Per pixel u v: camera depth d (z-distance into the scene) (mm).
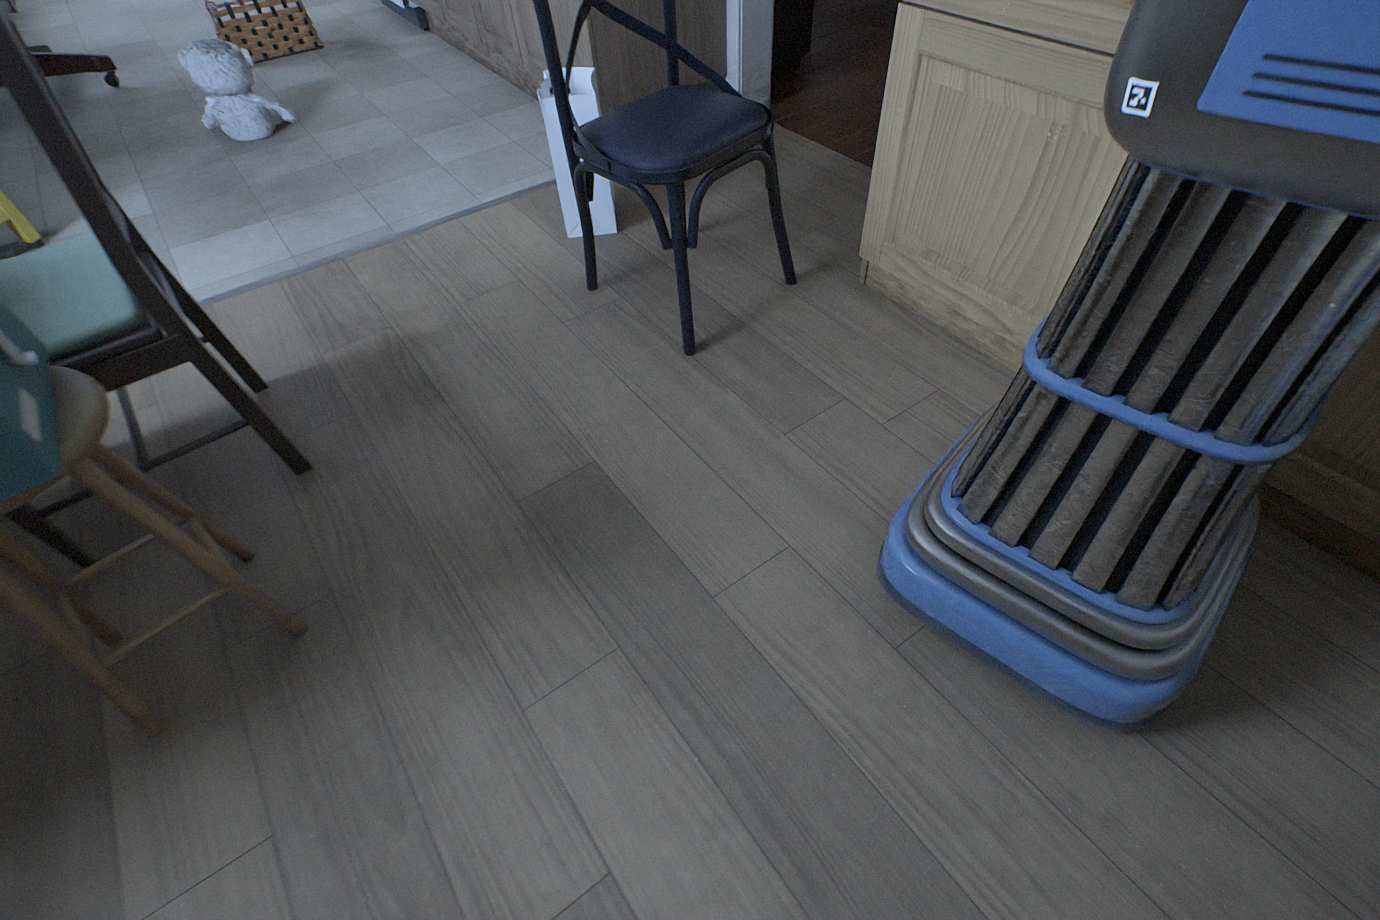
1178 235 697
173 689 1194
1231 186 643
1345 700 1080
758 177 2348
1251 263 688
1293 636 1152
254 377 1690
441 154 2601
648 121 1556
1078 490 911
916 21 1388
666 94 1662
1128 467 875
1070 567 991
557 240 2139
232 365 1643
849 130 2555
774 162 1669
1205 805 991
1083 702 1011
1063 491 948
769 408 1582
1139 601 934
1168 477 850
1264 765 1023
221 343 1601
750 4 2413
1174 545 871
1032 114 1285
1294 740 1044
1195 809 988
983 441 1014
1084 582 964
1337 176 569
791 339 1748
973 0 1278
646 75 2403
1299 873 934
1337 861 941
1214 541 867
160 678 1209
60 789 1093
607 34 2241
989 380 1605
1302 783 1005
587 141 1516
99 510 1480
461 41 3306
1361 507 1153
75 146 1108
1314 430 1155
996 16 1258
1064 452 899
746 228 2128
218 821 1046
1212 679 1110
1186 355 750
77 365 1148
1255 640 1150
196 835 1035
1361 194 570
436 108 2906
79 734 1151
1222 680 1108
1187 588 920
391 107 2935
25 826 1061
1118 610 944
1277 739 1046
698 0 2357
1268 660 1127
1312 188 589
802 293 1881
